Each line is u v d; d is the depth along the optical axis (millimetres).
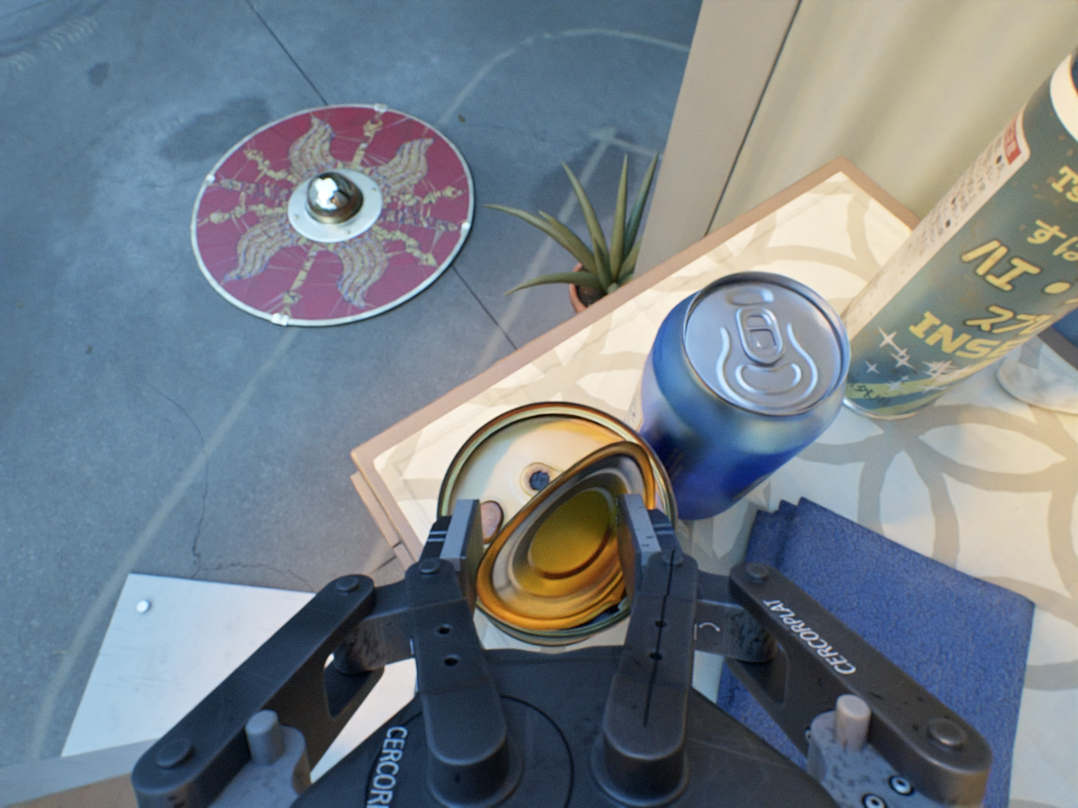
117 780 595
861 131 389
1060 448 302
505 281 1305
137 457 1137
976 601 258
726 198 524
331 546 1069
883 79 357
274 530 1080
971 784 88
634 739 86
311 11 1681
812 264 349
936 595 260
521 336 1248
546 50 1616
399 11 1681
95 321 1261
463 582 154
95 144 1470
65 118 1506
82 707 951
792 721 120
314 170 1420
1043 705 254
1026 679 258
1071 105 170
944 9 316
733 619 135
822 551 267
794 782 88
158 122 1501
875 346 271
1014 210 192
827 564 265
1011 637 250
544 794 88
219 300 1283
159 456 1138
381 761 94
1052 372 320
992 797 228
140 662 978
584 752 94
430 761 88
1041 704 254
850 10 363
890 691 102
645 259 684
